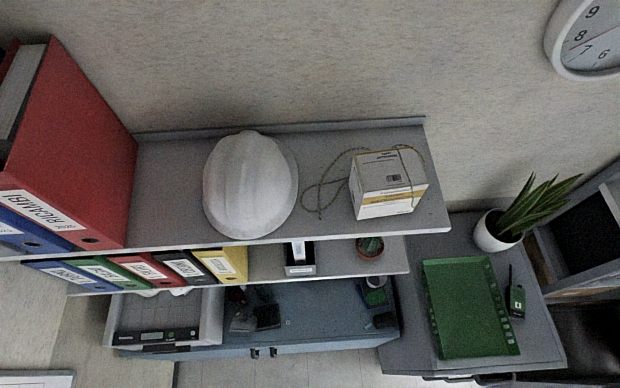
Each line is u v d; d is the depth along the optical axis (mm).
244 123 838
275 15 591
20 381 947
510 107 850
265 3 570
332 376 2054
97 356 1310
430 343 1174
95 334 1306
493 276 1225
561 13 601
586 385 1256
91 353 1276
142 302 1296
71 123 600
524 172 1156
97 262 793
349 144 852
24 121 492
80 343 1219
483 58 705
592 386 1229
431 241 1348
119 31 598
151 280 968
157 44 626
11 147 506
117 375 1435
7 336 929
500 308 1191
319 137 863
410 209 745
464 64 716
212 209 690
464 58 702
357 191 698
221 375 2065
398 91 774
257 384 2040
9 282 946
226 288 1520
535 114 881
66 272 850
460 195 1285
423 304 1236
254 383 2042
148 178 812
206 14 581
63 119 579
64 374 1109
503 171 1141
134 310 1282
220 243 736
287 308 1475
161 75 690
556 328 2165
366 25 619
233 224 703
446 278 1274
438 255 1321
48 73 555
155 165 830
